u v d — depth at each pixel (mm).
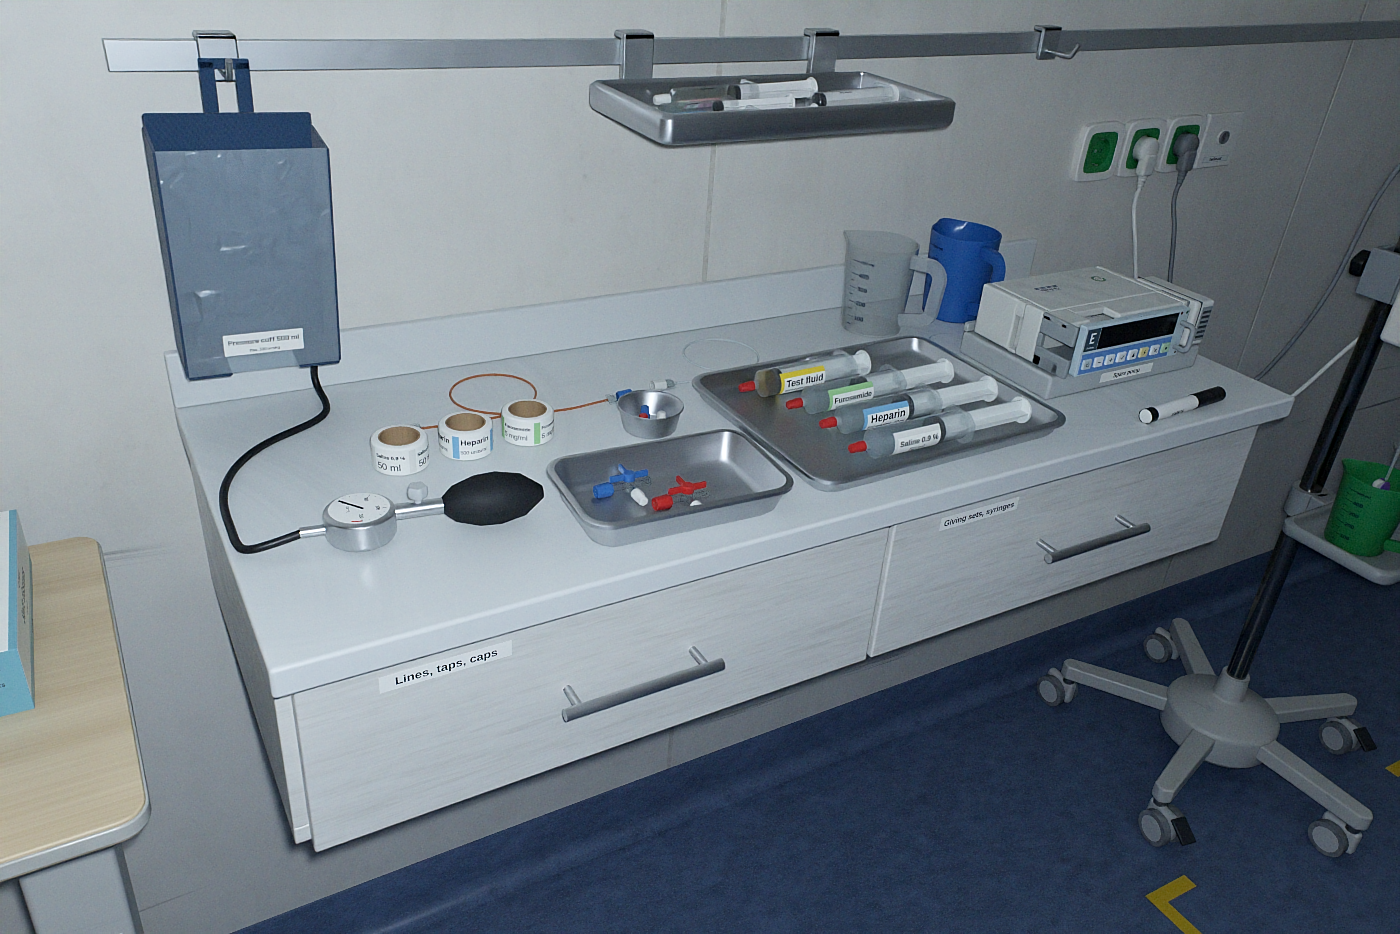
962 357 1377
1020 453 1159
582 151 1218
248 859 1440
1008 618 2105
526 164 1192
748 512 994
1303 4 1713
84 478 1111
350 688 853
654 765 1771
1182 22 1599
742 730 1846
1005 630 2119
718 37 1199
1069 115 1571
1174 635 2231
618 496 1019
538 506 999
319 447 1065
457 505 935
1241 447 1372
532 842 1702
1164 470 1308
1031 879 1779
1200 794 1974
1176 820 1821
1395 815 1969
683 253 1347
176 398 1106
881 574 1137
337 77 1057
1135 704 2174
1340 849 1846
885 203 1473
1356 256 1640
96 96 968
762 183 1358
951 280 1447
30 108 949
